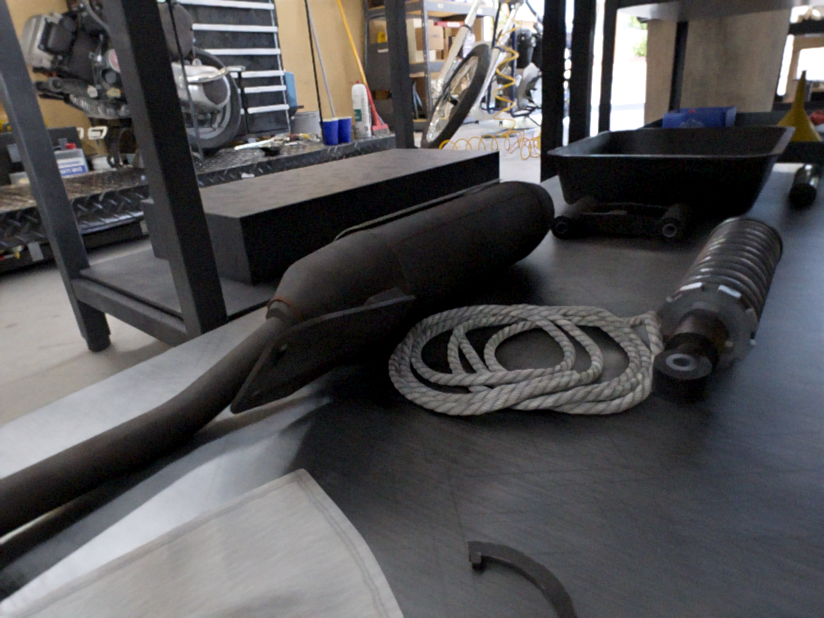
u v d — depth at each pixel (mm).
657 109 2103
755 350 407
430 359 434
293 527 276
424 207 547
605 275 578
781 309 469
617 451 313
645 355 398
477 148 3363
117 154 2087
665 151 1065
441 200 561
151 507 300
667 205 785
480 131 4401
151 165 578
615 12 1171
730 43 1870
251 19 3266
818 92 3016
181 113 572
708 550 245
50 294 1318
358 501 291
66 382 882
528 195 581
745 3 1276
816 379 365
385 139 2487
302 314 383
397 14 1360
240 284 794
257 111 3374
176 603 240
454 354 417
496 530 265
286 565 253
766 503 268
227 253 796
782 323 444
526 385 357
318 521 279
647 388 348
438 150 1275
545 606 226
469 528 268
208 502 300
